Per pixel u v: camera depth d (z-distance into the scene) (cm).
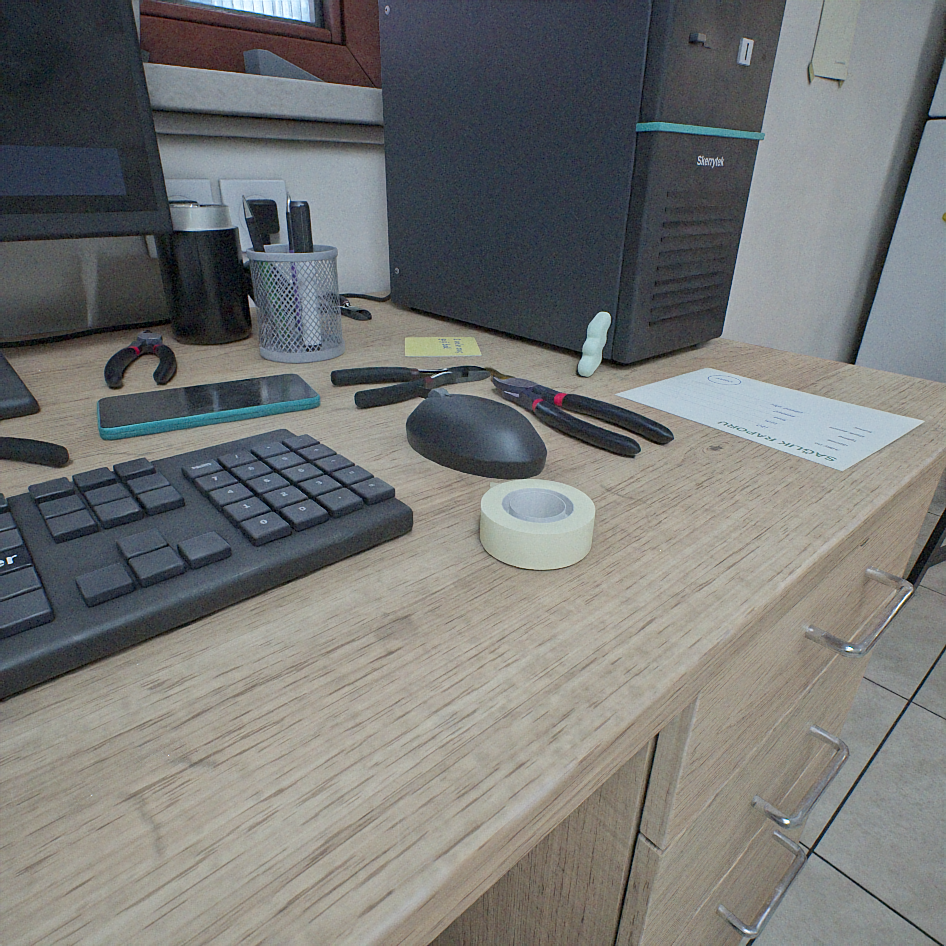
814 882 88.3
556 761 19.2
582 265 57.0
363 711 20.8
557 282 59.8
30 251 65.3
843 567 42.9
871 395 52.1
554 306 60.9
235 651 23.3
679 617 25.5
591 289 57.0
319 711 20.8
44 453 36.6
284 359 57.9
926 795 101.1
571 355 62.2
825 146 174.0
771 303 185.1
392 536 30.0
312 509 28.8
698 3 46.3
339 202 85.8
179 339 63.8
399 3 65.3
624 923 41.9
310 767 18.9
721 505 34.3
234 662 22.8
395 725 20.3
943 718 115.9
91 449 39.8
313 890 15.6
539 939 51.4
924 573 148.7
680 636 24.5
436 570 28.3
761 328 186.4
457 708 21.0
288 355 57.7
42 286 67.0
